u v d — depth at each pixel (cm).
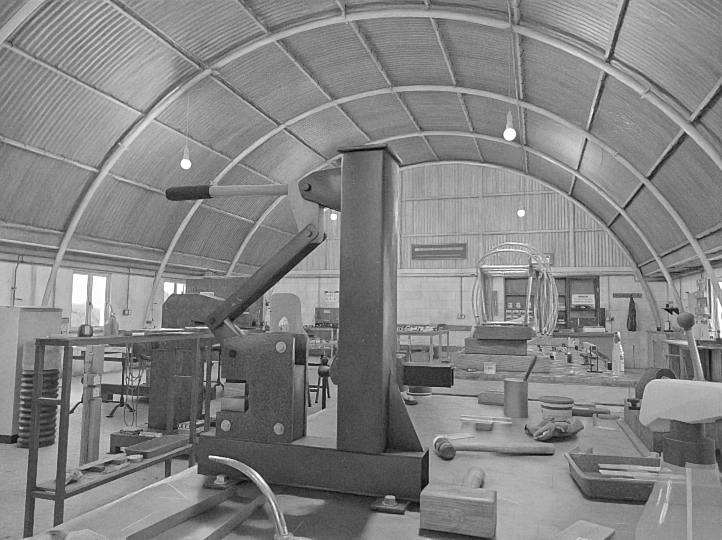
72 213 850.2
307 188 107.4
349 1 709.5
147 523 85.8
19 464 405.8
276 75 882.8
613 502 98.7
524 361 323.9
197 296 473.5
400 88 949.0
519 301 1038.4
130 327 1069.3
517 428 162.3
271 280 113.8
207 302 469.8
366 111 1083.7
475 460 125.8
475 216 1390.2
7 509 314.7
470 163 1385.1
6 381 473.2
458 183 1410.9
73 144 777.5
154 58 740.8
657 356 1143.3
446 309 1382.0
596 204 1224.6
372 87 977.4
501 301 1340.6
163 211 1023.8
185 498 97.5
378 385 97.4
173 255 1112.1
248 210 1250.1
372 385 97.7
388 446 101.0
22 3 581.2
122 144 824.6
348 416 98.6
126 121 810.2
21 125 698.5
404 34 786.3
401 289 1423.8
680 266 970.7
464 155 1370.1
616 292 1260.2
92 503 326.5
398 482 96.2
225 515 89.6
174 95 802.1
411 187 1449.3
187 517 87.3
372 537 81.7
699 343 805.1
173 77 790.0
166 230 1059.2
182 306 477.5
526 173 1337.2
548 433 145.5
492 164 1368.5
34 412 261.2
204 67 800.2
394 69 907.7
